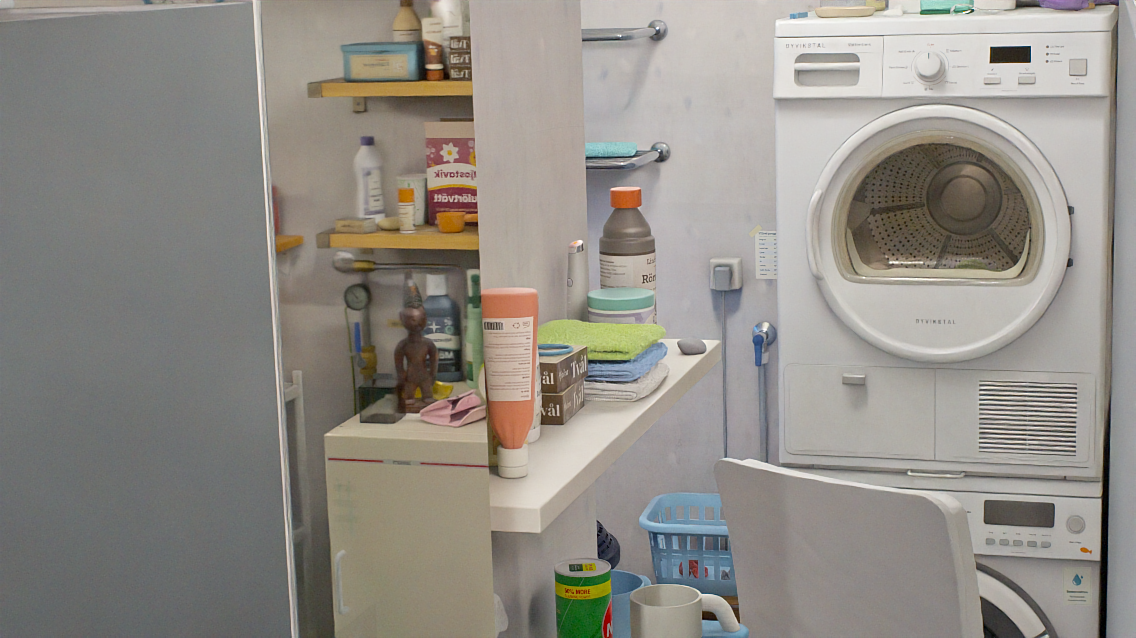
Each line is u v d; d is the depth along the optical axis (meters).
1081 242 3.477
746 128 4.271
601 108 4.358
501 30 2.208
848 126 3.560
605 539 4.062
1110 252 3.781
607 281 2.410
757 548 3.075
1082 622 3.597
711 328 4.379
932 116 3.493
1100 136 3.434
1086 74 3.411
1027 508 3.591
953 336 3.567
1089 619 3.592
